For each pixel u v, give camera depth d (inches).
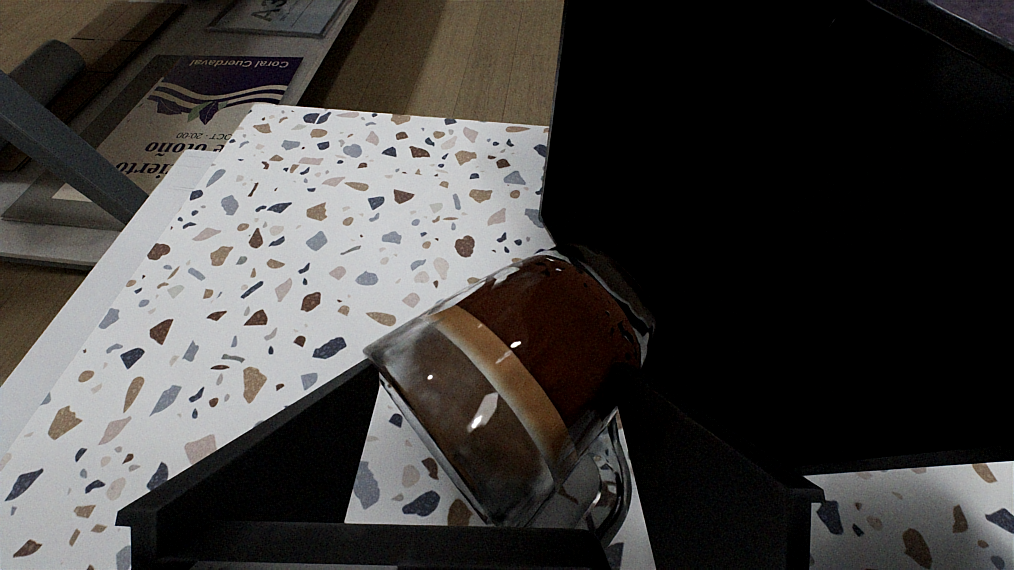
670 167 9.15
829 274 7.79
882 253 7.85
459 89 59.41
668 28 5.87
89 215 36.74
